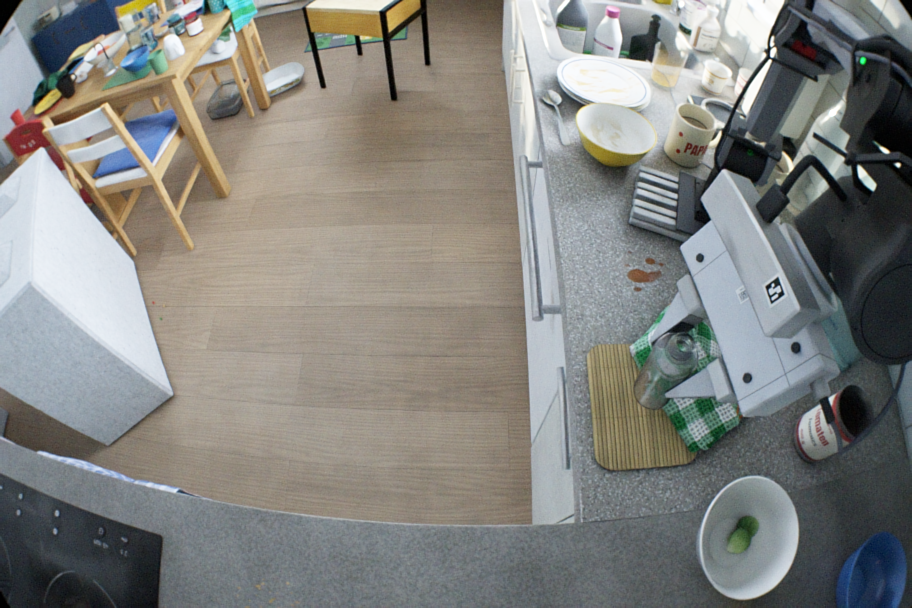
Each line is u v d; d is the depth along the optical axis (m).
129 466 1.381
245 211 1.967
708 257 0.274
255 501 1.349
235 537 0.483
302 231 1.891
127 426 1.428
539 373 1.162
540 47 0.987
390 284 1.748
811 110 0.707
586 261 0.672
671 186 0.709
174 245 1.890
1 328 0.802
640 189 0.710
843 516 0.455
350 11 1.912
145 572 0.443
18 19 2.122
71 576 0.420
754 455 0.517
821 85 0.647
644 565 0.462
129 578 0.435
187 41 1.496
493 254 1.807
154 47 1.503
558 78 0.866
